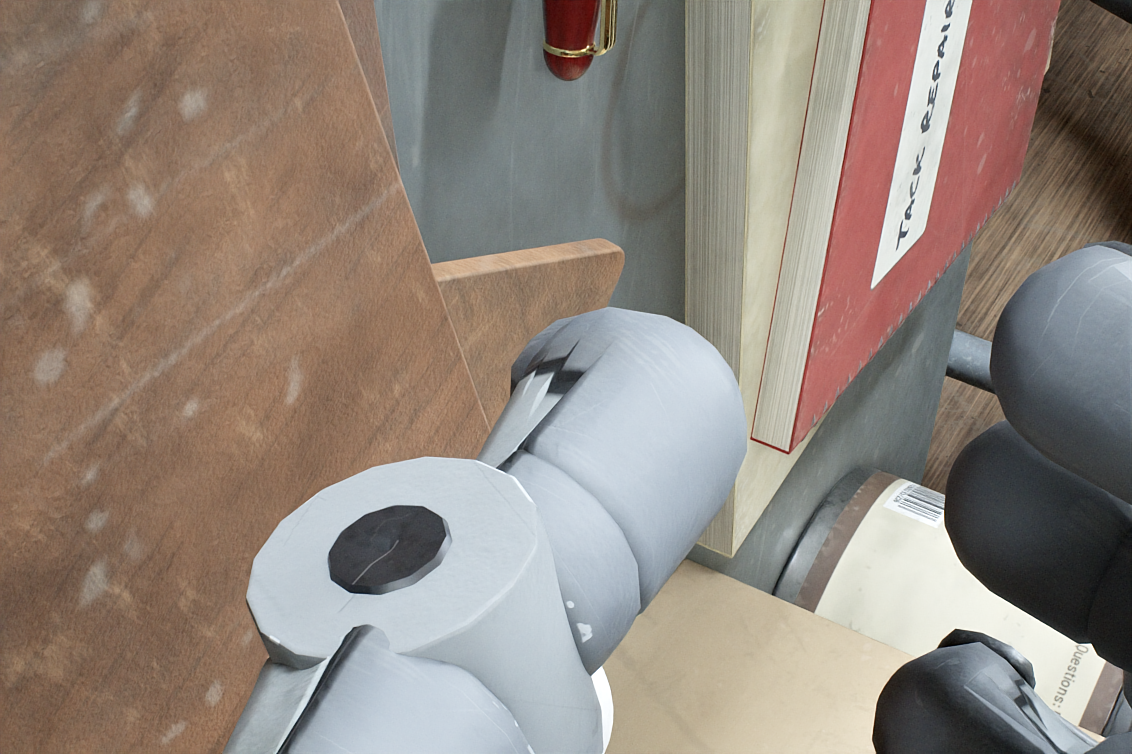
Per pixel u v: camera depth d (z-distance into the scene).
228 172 0.150
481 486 0.100
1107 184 1.303
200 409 0.162
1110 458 0.101
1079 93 1.421
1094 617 0.118
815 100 0.392
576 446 0.104
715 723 0.436
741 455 0.115
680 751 0.427
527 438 0.104
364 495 0.102
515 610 0.093
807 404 0.443
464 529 0.097
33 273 0.131
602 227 0.355
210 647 0.182
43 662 0.154
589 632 0.101
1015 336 0.106
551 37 0.286
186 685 0.181
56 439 0.143
